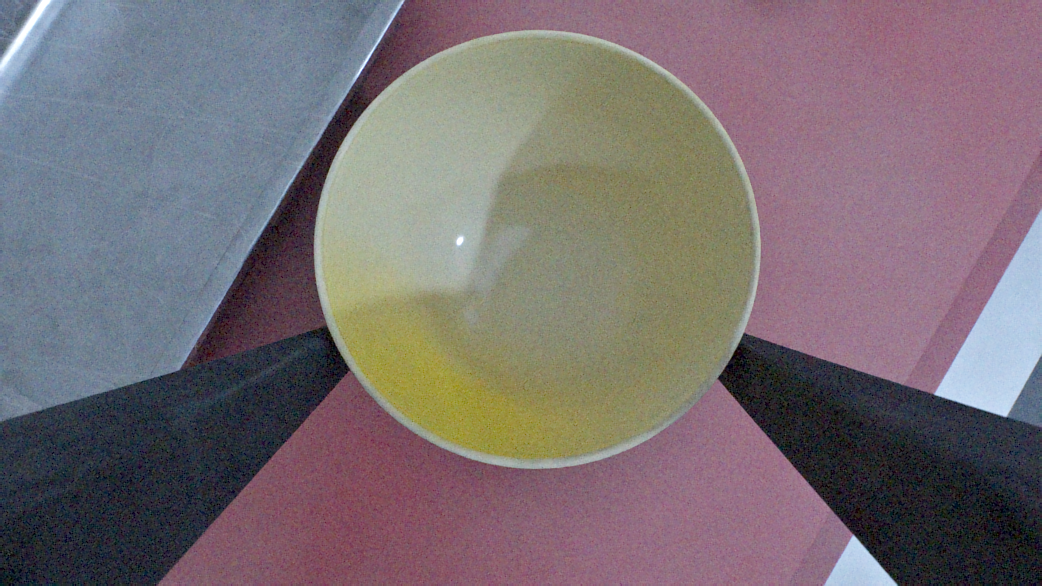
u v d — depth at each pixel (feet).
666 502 0.564
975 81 0.602
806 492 0.560
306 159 0.538
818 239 0.589
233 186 0.611
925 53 0.608
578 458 0.353
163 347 0.593
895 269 0.582
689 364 0.396
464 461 0.577
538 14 0.631
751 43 0.617
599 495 0.567
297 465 0.583
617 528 0.563
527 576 0.561
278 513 0.578
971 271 0.630
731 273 0.390
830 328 0.578
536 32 0.387
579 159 0.523
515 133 0.502
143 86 0.629
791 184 0.597
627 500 0.566
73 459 0.179
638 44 0.622
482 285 0.571
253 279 0.608
